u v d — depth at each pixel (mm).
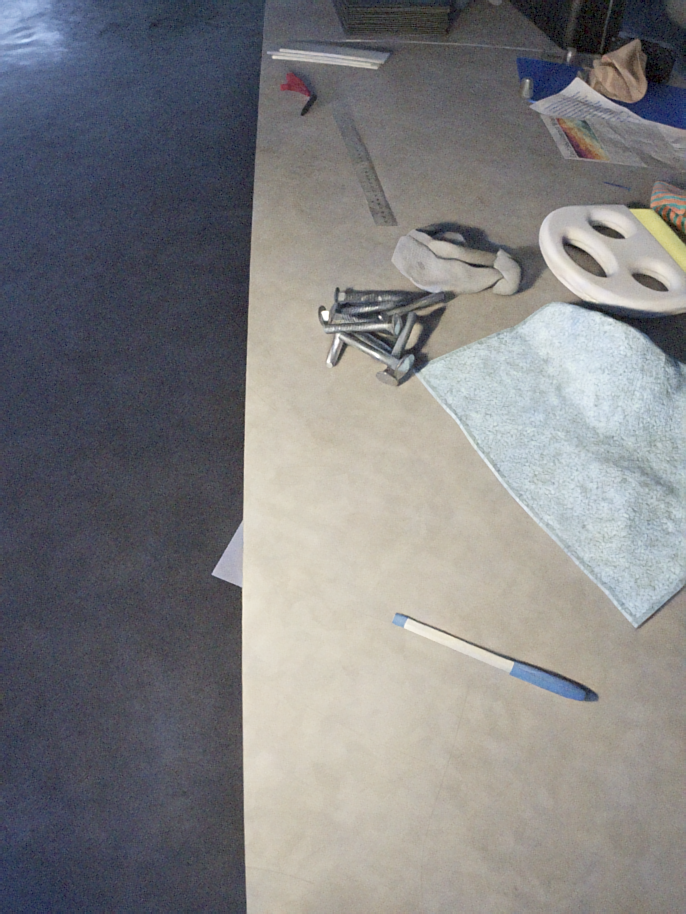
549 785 419
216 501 1496
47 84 2880
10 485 1502
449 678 465
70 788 1112
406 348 659
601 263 747
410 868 387
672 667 470
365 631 485
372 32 1184
